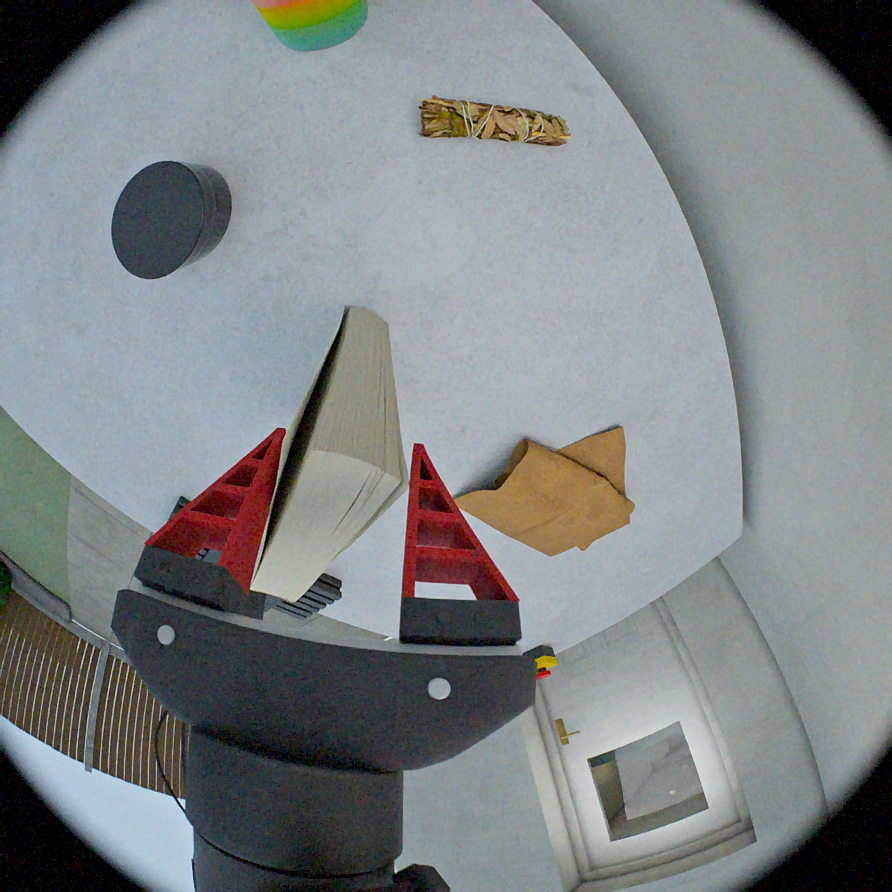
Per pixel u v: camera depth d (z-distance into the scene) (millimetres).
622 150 198
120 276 190
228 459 322
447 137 189
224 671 64
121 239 140
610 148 198
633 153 199
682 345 322
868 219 65
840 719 233
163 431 287
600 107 174
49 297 166
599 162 206
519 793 1145
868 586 194
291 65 129
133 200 127
